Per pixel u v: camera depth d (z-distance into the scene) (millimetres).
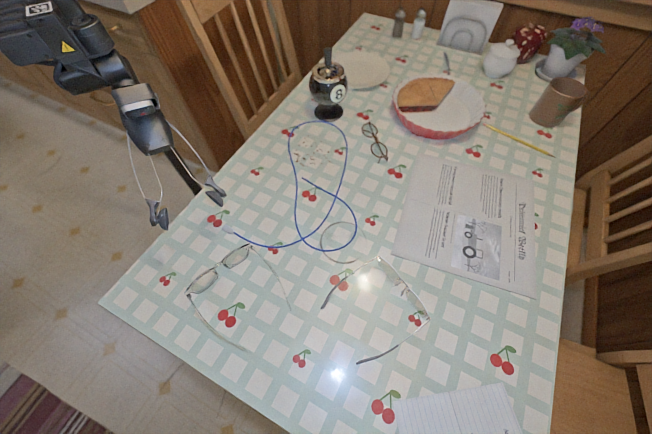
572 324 1198
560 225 591
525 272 537
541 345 474
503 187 640
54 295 1279
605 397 687
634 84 924
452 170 666
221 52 1159
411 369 458
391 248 567
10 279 1319
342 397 439
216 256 562
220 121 1309
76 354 1155
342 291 524
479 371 456
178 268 550
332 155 696
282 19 1034
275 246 568
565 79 700
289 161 688
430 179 653
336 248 568
